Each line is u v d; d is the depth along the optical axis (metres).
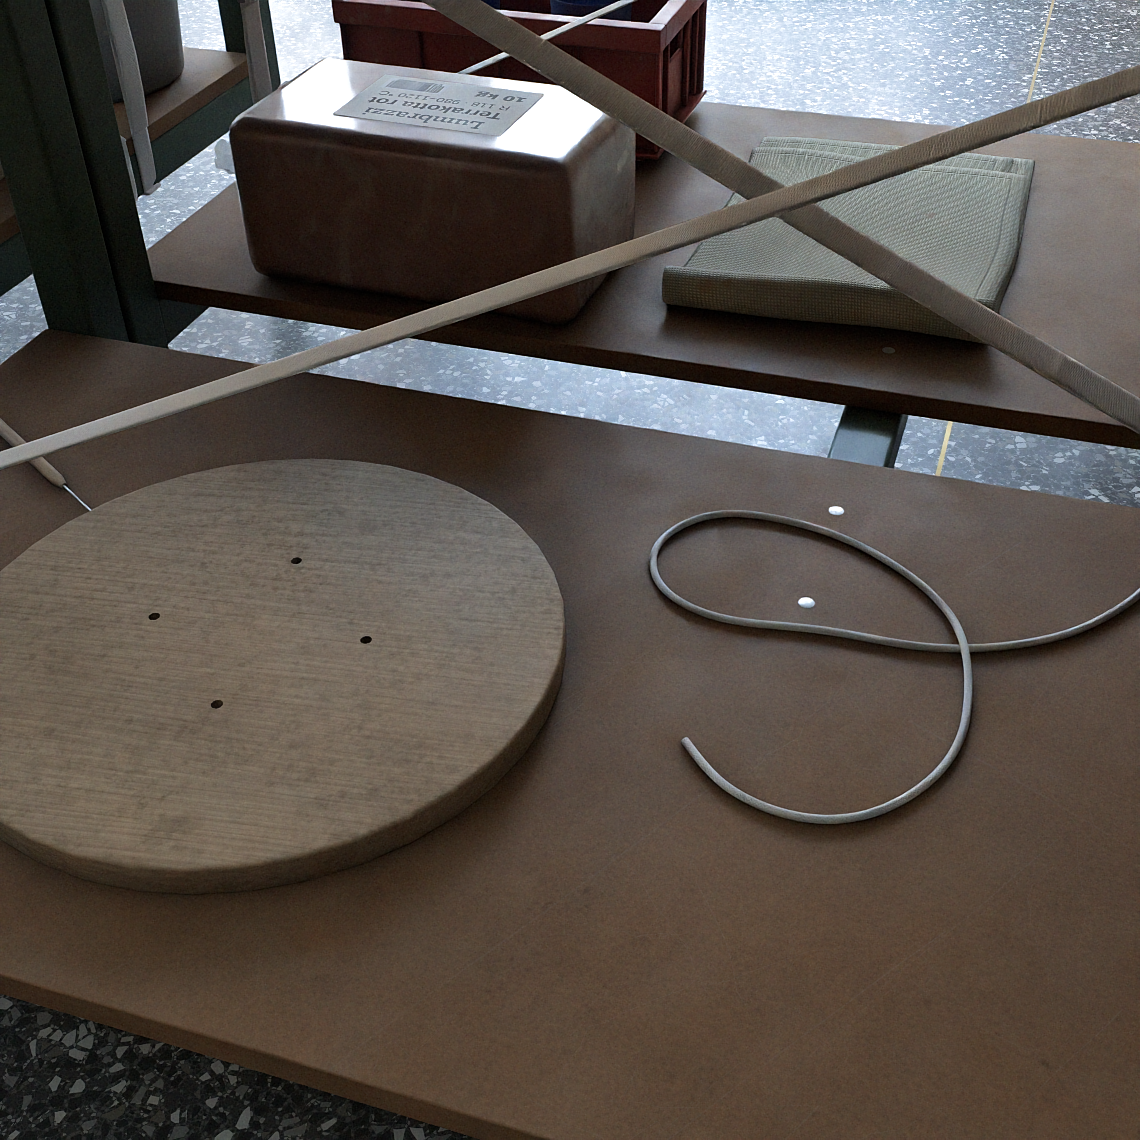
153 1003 0.583
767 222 1.130
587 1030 0.569
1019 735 0.695
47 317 1.033
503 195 0.968
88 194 0.995
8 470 0.891
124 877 0.623
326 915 0.616
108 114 1.001
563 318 1.013
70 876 0.636
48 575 0.778
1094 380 0.568
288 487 0.840
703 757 0.686
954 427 1.309
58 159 0.959
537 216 0.968
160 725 0.684
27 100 0.924
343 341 0.633
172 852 0.622
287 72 2.084
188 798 0.647
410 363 1.418
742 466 0.882
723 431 1.310
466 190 0.976
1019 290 1.057
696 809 0.660
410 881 0.630
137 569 0.780
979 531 0.825
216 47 2.174
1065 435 0.926
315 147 1.000
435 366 1.412
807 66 2.069
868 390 0.952
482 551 0.788
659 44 1.175
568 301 1.005
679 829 0.651
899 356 0.984
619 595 0.784
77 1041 0.818
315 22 2.262
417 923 0.612
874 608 0.772
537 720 0.694
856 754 0.686
